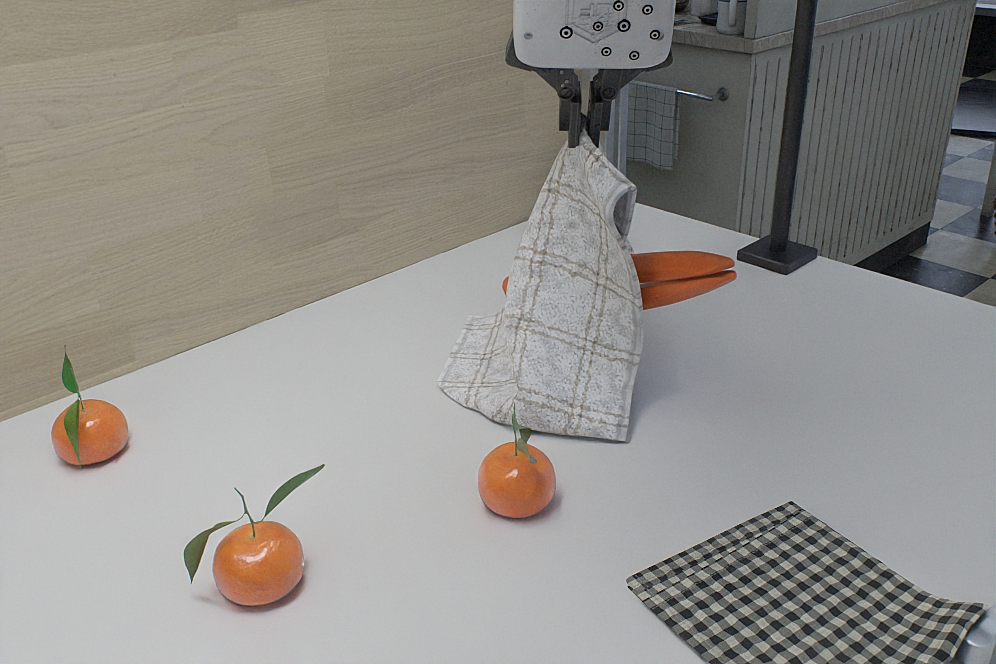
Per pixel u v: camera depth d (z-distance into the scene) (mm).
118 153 726
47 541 599
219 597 550
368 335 841
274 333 849
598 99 631
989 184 3425
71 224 718
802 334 819
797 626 511
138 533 604
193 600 548
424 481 645
